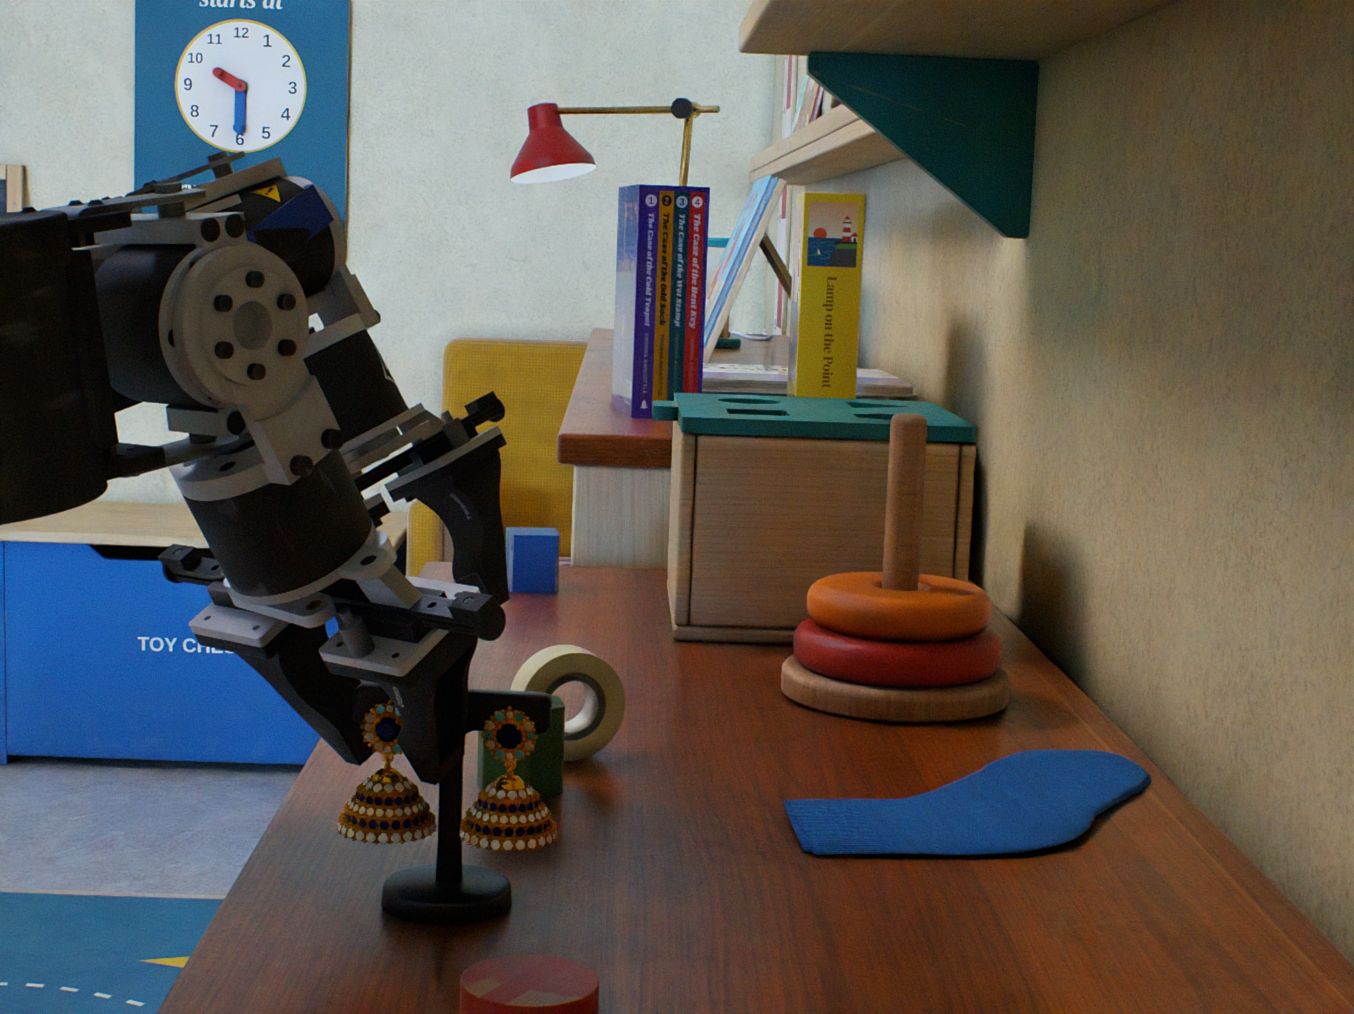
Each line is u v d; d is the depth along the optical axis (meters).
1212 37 0.995
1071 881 0.804
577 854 0.817
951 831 0.853
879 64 1.415
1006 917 0.758
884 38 1.305
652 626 1.300
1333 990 0.693
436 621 0.668
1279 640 0.866
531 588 1.406
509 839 0.726
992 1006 0.668
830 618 1.085
